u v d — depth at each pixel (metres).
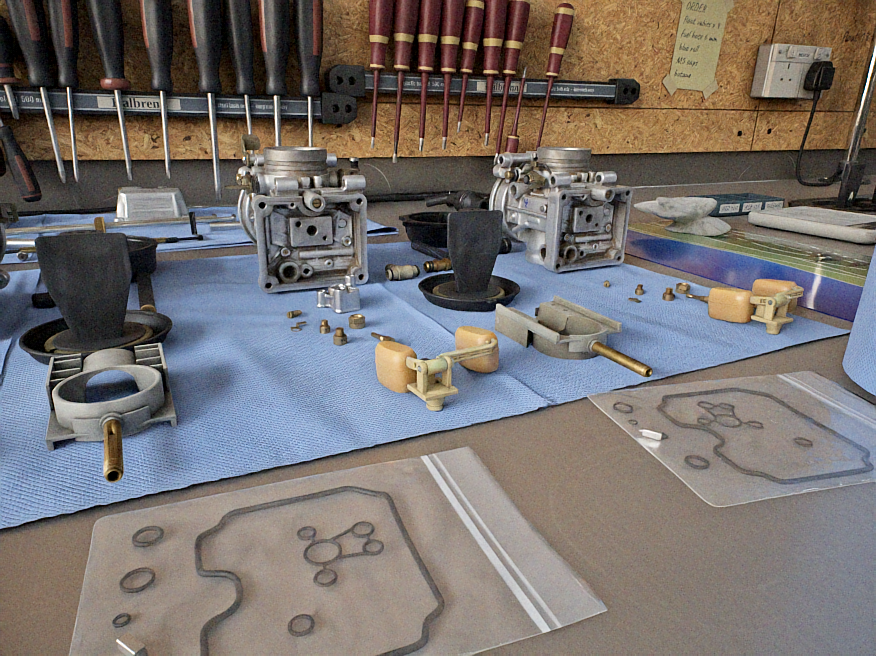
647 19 0.995
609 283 0.476
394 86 0.829
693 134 1.113
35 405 0.275
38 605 0.168
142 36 0.708
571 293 0.460
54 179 0.728
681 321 0.405
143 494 0.213
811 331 0.392
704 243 0.646
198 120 0.759
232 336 0.356
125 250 0.322
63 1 0.639
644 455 0.247
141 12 0.675
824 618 0.170
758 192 1.077
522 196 0.545
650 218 0.796
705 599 0.175
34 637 0.159
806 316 0.422
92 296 0.321
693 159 1.154
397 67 0.813
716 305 0.403
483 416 0.272
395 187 0.914
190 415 0.268
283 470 0.231
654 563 0.188
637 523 0.206
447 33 0.823
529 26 0.910
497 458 0.242
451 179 0.950
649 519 0.208
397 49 0.807
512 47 0.871
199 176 0.794
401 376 0.282
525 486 0.225
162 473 0.227
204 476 0.225
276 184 0.418
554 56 0.908
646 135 1.068
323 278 0.455
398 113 0.836
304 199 0.425
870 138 1.332
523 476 0.231
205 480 0.222
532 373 0.320
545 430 0.264
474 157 0.955
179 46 0.727
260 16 0.724
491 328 0.384
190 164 0.785
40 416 0.265
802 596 0.177
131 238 0.499
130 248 0.501
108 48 0.668
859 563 0.191
